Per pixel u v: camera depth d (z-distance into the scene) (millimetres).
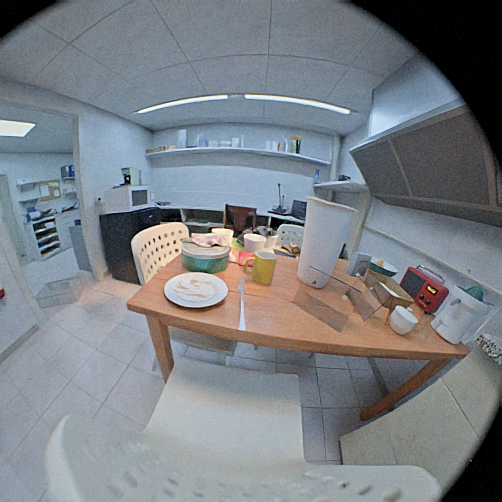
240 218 2043
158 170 2484
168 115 1583
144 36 356
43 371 824
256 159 2022
